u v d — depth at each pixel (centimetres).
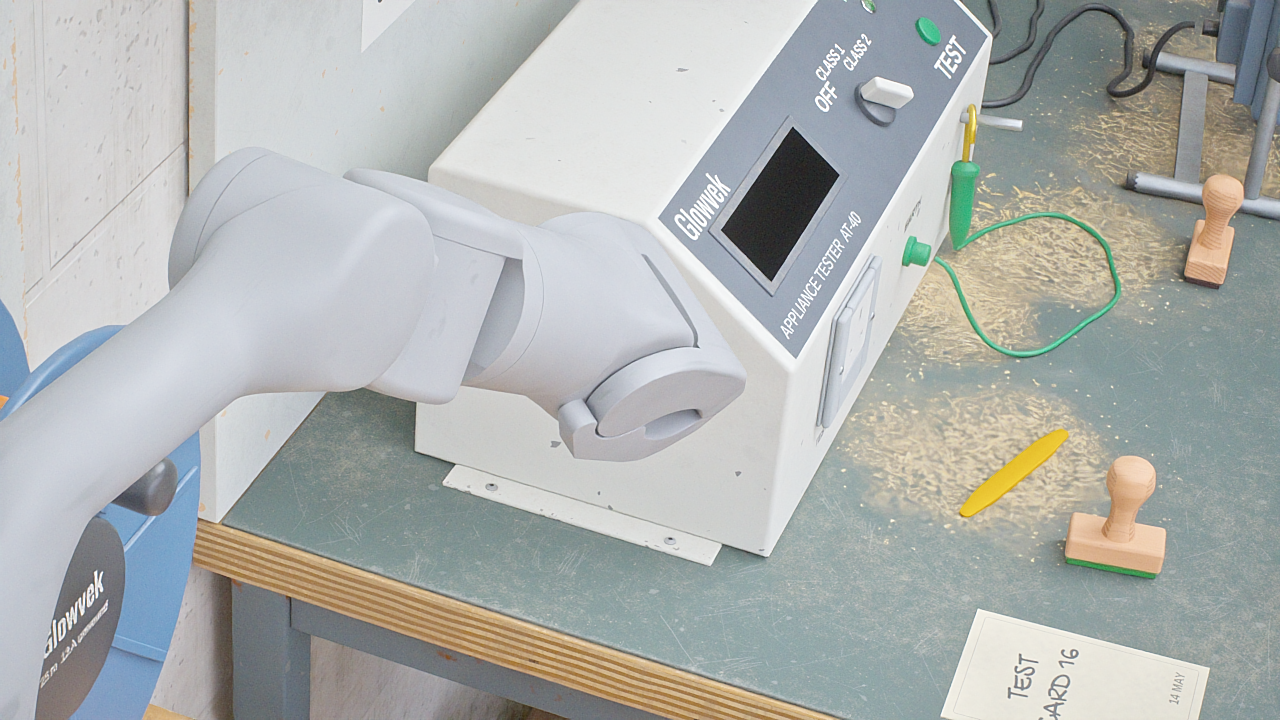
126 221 149.5
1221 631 168.4
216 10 147.9
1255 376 191.9
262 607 173.9
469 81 190.6
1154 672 164.5
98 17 139.3
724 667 161.9
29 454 79.3
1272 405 189.1
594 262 105.9
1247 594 171.6
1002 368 189.9
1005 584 170.5
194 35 149.3
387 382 95.2
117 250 149.4
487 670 170.4
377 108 175.2
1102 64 228.2
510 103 170.0
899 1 192.7
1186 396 189.1
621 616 164.9
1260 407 188.8
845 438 181.7
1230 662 166.0
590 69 174.4
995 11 233.0
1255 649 167.2
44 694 116.8
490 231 95.9
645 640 163.3
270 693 178.0
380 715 218.8
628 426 111.1
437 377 96.4
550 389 105.8
